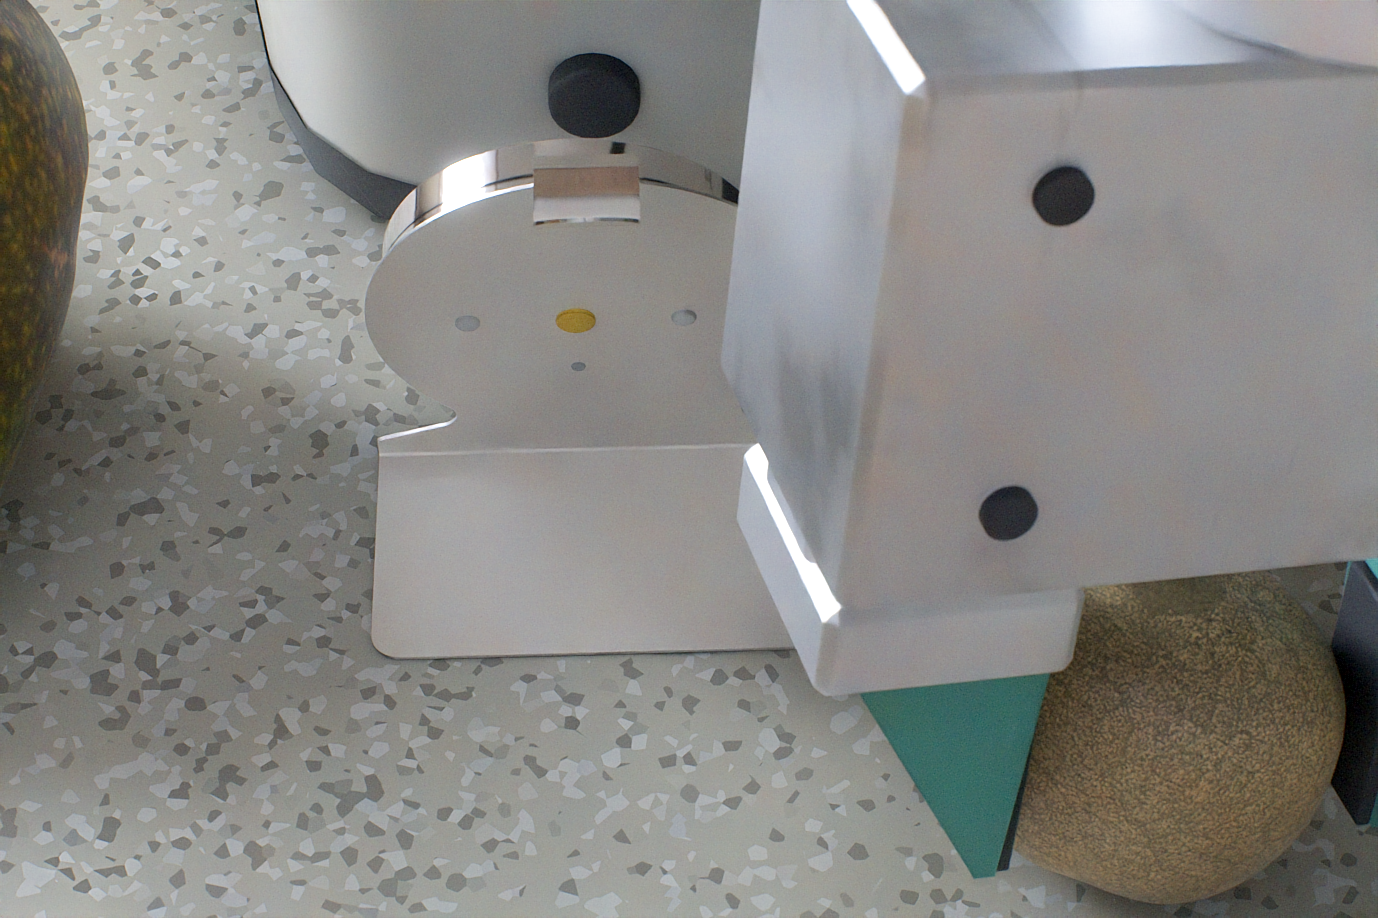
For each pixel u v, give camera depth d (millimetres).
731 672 455
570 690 453
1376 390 351
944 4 328
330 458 483
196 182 523
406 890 431
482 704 452
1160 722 391
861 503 342
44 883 432
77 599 465
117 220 517
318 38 489
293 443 485
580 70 472
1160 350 340
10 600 465
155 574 468
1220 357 343
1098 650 394
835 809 439
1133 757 393
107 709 452
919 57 319
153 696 453
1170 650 394
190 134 530
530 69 476
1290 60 325
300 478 480
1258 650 396
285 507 476
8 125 443
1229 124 326
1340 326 344
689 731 448
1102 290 334
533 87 479
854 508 343
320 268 509
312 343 498
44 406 490
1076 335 336
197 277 508
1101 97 320
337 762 445
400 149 493
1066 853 410
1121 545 354
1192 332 340
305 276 508
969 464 342
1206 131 326
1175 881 408
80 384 493
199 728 449
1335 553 363
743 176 369
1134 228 330
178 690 454
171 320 502
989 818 392
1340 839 434
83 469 482
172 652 458
